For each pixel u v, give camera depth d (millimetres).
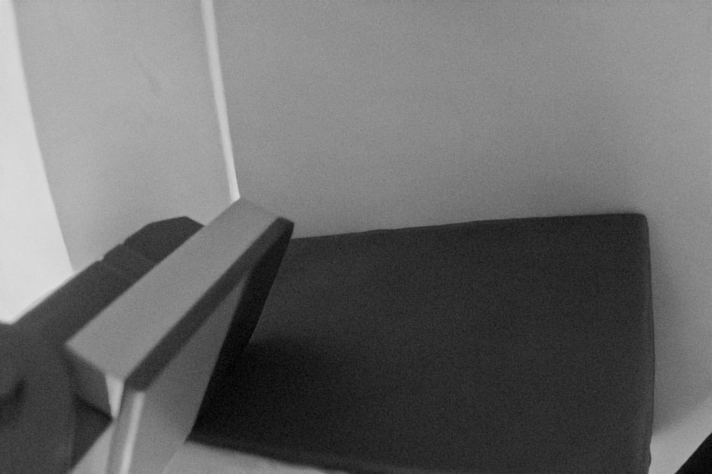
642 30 68
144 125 113
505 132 84
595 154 79
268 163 104
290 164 103
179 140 111
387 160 94
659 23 67
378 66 87
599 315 60
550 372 55
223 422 62
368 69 88
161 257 58
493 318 67
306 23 89
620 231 75
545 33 75
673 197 77
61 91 120
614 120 76
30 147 135
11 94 129
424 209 95
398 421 55
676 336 86
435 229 94
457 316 70
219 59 99
